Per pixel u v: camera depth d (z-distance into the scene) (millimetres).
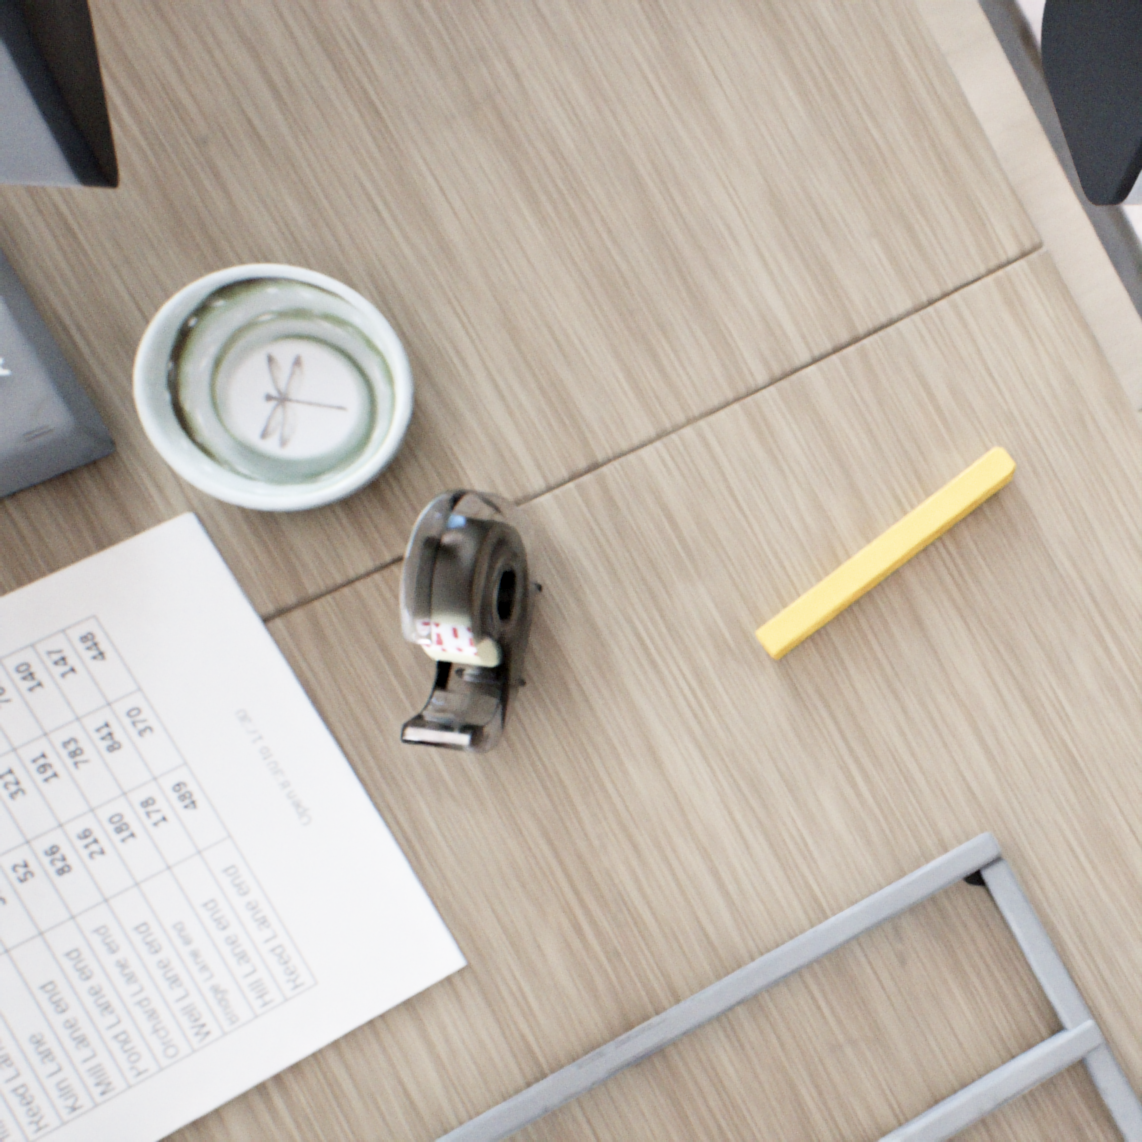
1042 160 1367
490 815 505
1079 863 521
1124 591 536
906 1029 508
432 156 533
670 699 515
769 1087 501
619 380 529
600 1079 480
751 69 548
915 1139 486
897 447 535
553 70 541
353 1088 489
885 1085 504
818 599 512
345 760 501
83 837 490
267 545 510
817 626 518
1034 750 525
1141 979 517
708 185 541
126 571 502
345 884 495
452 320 526
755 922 508
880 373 538
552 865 504
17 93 80
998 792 522
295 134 530
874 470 533
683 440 528
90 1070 481
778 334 536
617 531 521
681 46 547
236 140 527
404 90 535
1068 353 546
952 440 537
